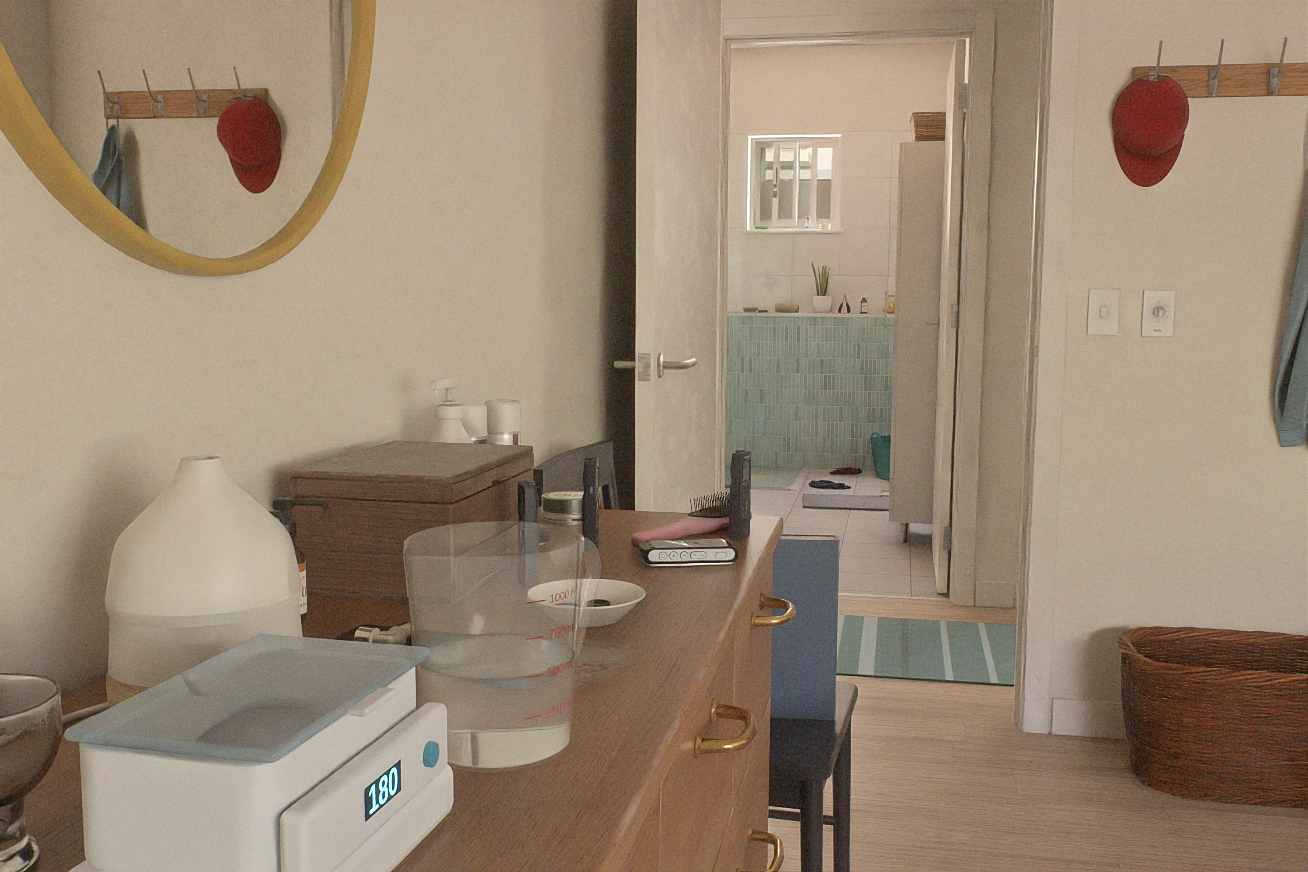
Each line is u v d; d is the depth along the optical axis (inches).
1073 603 127.38
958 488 178.88
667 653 41.04
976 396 176.38
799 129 308.88
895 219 306.72
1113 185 122.03
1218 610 124.78
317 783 23.58
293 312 51.46
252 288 48.16
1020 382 175.56
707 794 44.01
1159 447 124.04
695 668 39.47
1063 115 121.64
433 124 66.06
